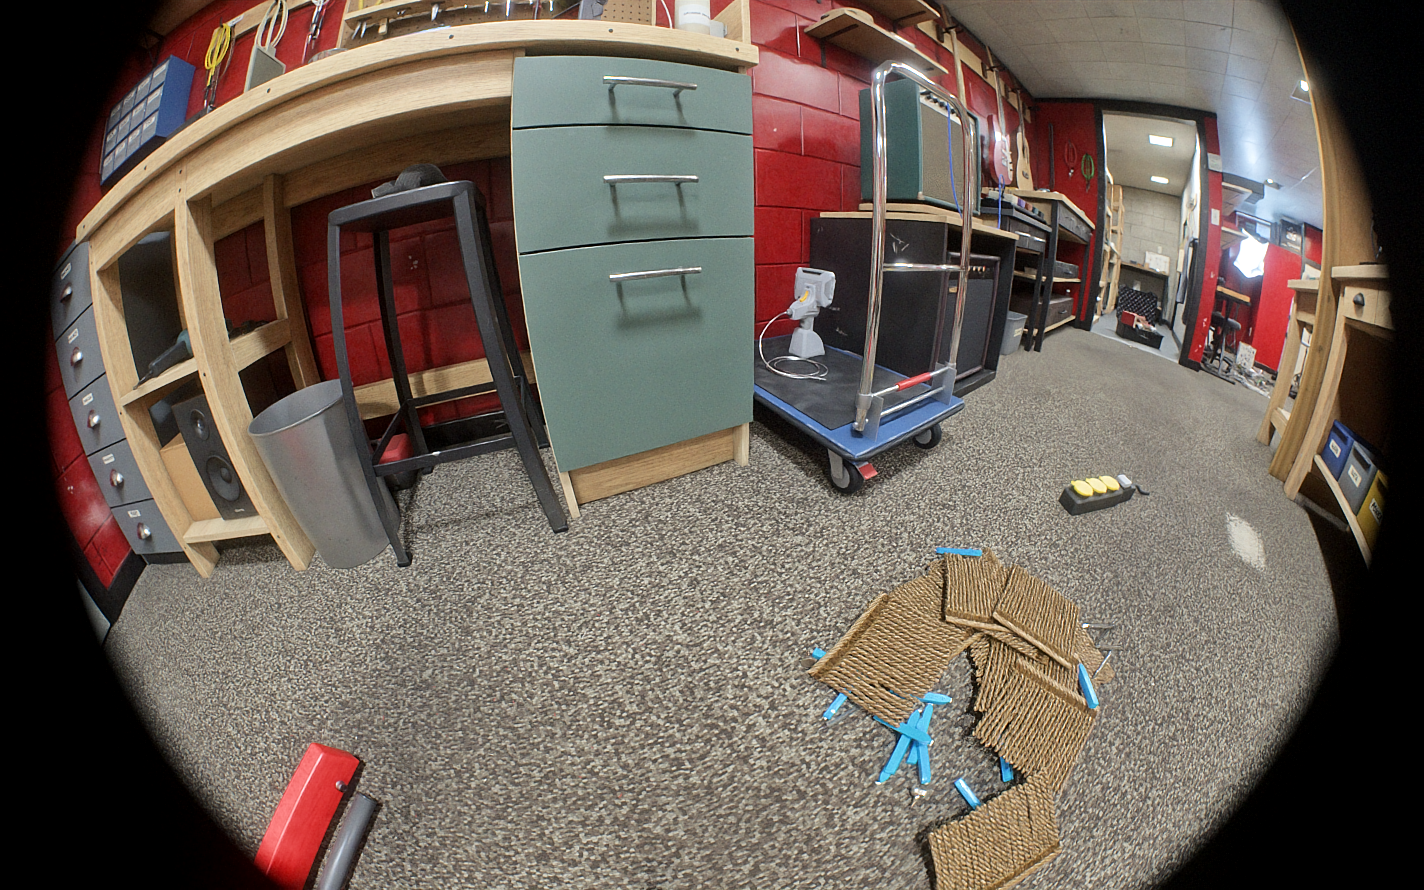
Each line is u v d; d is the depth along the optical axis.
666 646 0.450
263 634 0.227
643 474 0.798
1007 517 0.624
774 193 1.197
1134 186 2.944
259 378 0.430
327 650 0.284
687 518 0.714
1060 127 1.888
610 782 0.253
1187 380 1.187
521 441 0.590
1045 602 0.381
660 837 0.192
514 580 0.538
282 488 0.359
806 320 1.109
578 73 0.433
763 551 0.628
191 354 0.250
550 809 0.203
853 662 0.408
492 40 0.341
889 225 1.001
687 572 0.585
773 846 0.181
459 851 0.108
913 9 1.007
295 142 0.247
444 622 0.425
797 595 0.532
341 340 0.399
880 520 0.678
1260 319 1.214
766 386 0.935
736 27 0.535
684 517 0.717
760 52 0.981
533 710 0.328
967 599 0.422
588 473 0.733
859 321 1.201
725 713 0.352
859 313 1.194
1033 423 0.970
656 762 0.285
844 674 0.392
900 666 0.356
